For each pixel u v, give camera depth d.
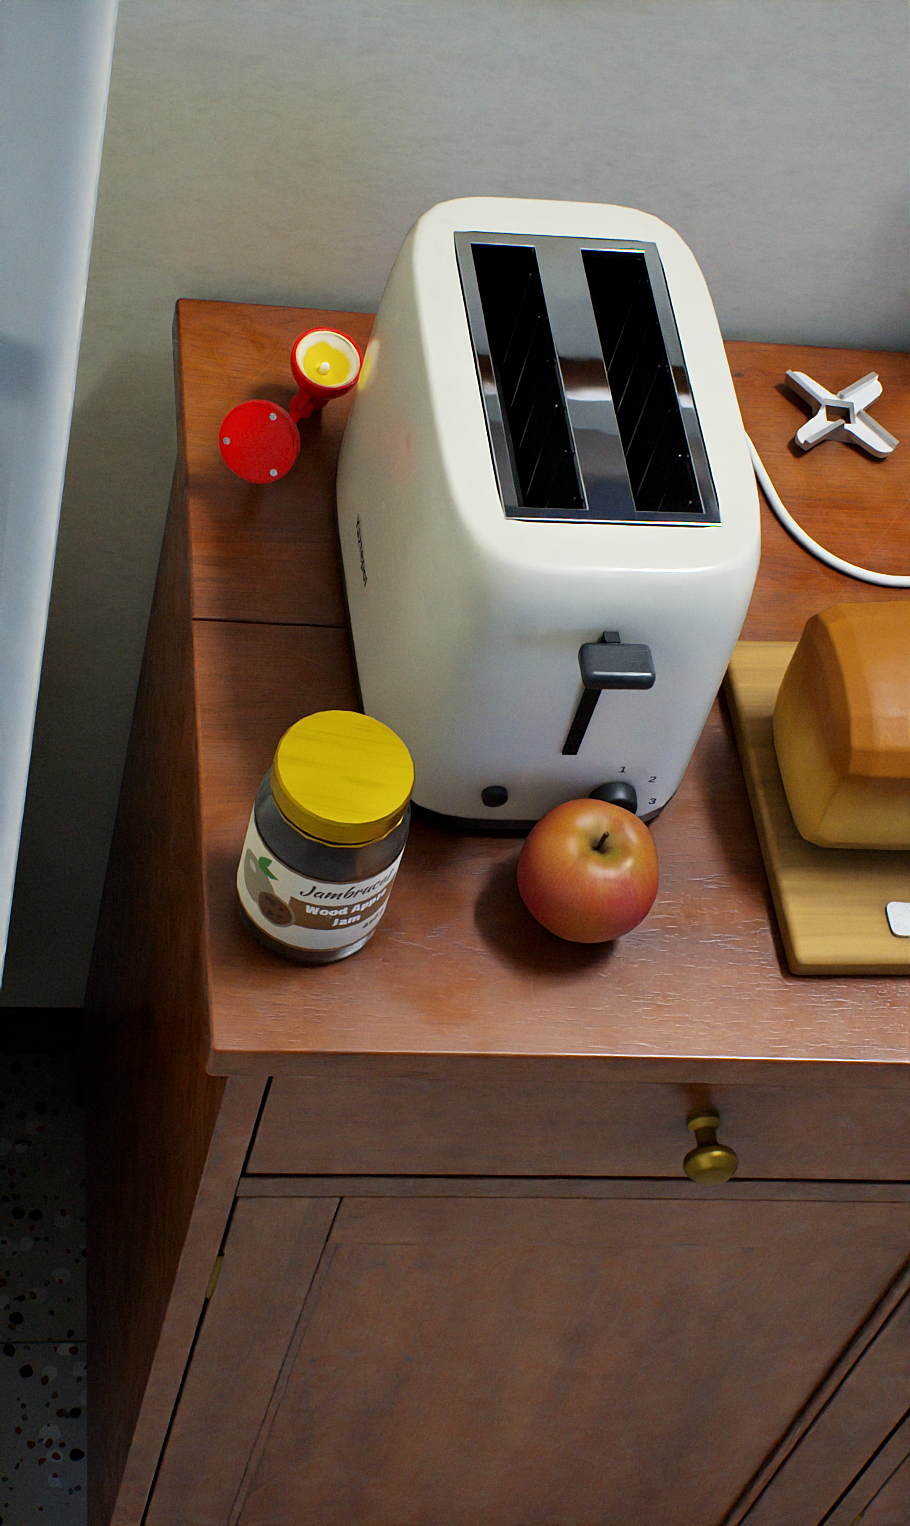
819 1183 1.453
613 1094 1.354
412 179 1.494
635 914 1.285
